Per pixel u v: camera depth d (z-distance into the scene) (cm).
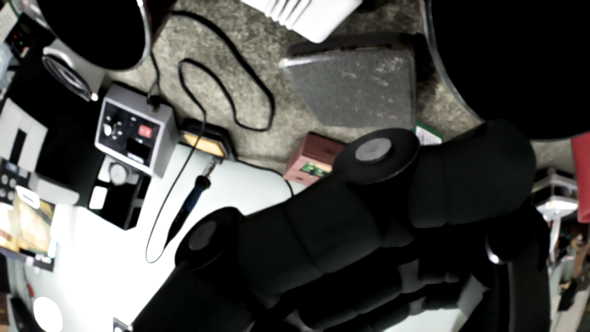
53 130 19.0
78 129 25.4
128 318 33.8
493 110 6.7
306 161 27.0
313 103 17.9
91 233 39.5
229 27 14.3
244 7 12.3
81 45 8.7
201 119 32.4
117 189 34.1
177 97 27.2
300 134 28.6
